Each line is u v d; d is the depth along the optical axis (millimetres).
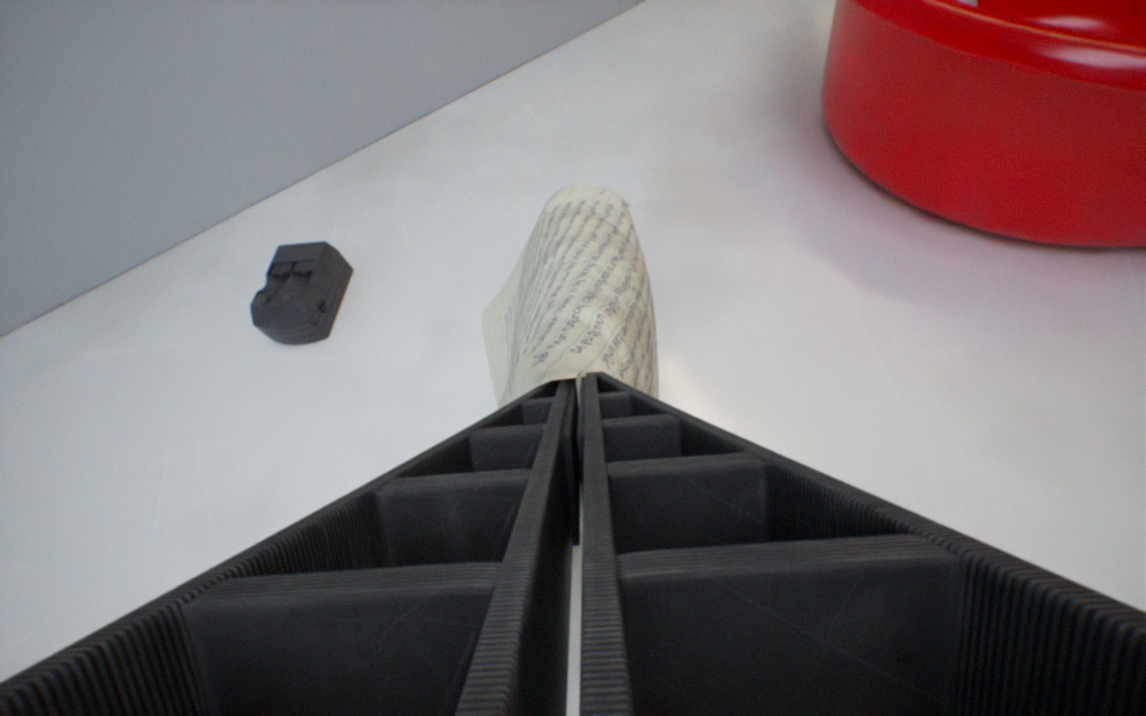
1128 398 253
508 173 435
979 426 256
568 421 64
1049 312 286
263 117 423
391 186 450
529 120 478
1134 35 396
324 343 355
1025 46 212
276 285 355
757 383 288
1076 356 269
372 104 471
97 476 319
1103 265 298
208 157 417
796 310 312
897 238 332
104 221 402
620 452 59
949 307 297
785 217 358
